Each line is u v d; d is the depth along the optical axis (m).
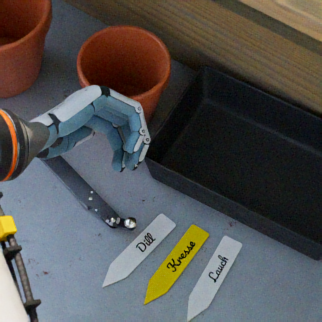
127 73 1.084
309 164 1.053
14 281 0.733
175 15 1.057
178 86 1.106
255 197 1.029
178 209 1.022
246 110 1.074
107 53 1.054
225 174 1.043
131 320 0.956
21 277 0.725
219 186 1.035
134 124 0.864
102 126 0.908
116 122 0.900
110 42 1.045
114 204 1.023
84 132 0.911
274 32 0.985
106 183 1.036
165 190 1.034
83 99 0.828
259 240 1.006
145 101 0.996
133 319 0.956
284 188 1.036
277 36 0.985
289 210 1.022
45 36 1.056
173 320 0.957
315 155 1.059
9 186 1.031
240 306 0.967
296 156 1.058
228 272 0.986
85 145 1.061
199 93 1.077
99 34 1.029
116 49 1.055
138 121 0.863
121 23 1.129
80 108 0.822
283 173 1.046
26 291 0.721
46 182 1.035
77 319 0.955
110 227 1.001
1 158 0.774
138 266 0.987
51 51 1.127
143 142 0.883
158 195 1.031
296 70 1.009
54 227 1.007
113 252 0.994
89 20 1.152
